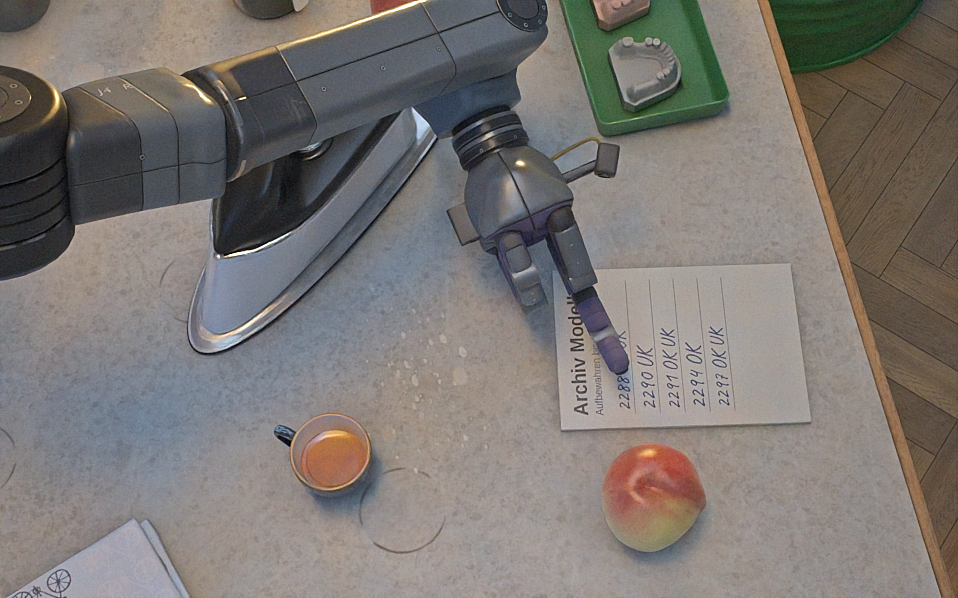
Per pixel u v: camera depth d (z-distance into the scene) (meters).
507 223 1.065
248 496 1.136
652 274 1.208
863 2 2.176
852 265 2.167
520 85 1.299
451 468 1.143
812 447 1.145
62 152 0.818
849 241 2.185
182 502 1.134
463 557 1.111
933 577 1.099
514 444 1.151
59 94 0.827
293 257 1.173
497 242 1.073
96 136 0.826
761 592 1.096
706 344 1.179
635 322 1.189
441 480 1.139
